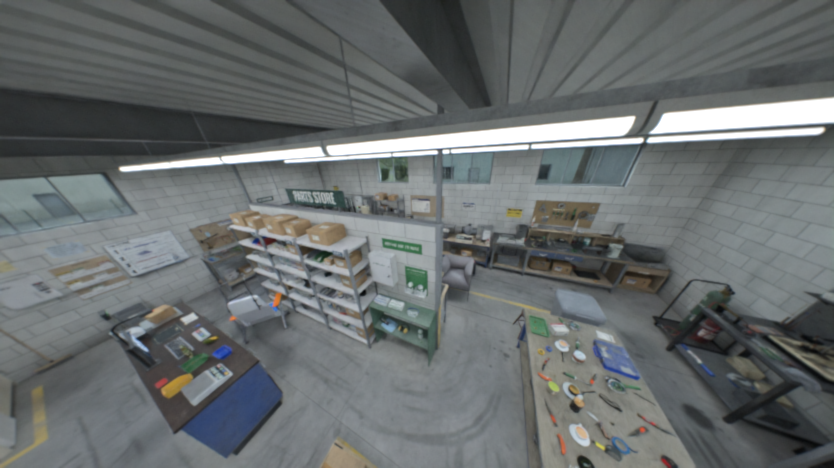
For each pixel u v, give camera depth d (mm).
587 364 1910
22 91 1045
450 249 5628
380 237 2386
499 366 2660
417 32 494
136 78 988
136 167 2460
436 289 2350
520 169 4189
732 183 2854
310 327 3441
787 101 370
